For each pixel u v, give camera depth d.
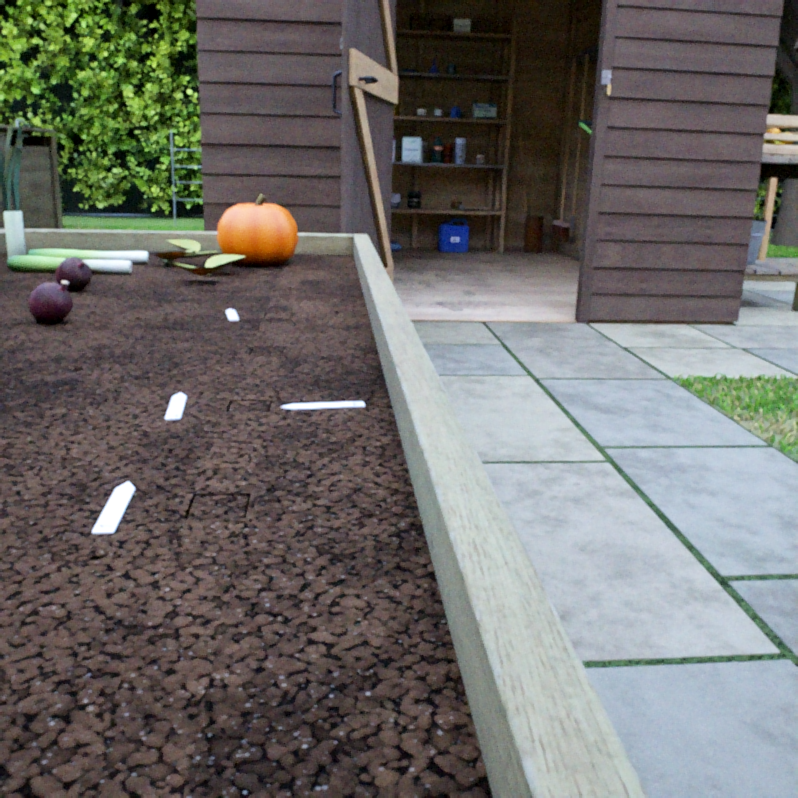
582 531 1.617
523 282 4.931
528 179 6.569
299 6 3.230
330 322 1.418
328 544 0.608
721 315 3.790
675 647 1.232
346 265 2.166
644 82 3.442
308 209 3.477
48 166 5.072
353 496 0.695
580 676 0.364
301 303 1.591
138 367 1.088
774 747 1.019
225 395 0.973
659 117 3.491
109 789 0.365
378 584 0.553
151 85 8.761
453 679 0.453
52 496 0.675
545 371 2.848
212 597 0.530
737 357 3.152
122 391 0.977
